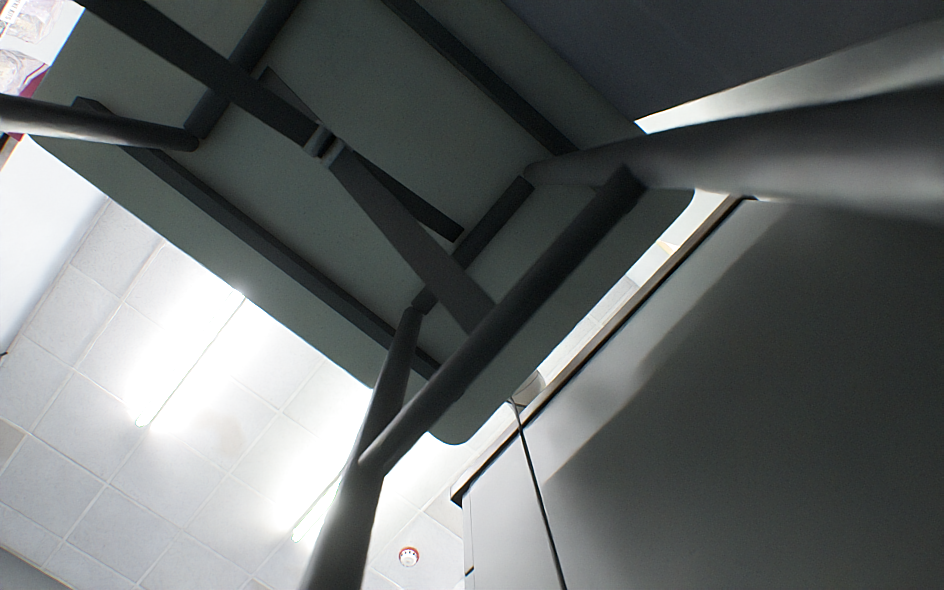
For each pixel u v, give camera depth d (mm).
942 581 205
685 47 322
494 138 511
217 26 486
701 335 449
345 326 559
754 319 405
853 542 241
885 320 307
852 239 376
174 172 491
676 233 1075
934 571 209
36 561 3251
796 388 327
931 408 252
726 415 361
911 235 334
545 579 402
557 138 485
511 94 475
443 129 509
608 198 203
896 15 197
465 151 514
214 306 2839
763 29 257
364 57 493
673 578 308
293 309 554
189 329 2873
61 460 3074
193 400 2979
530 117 480
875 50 302
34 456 3066
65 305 2835
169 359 2915
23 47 1658
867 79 326
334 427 3027
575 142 512
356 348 565
